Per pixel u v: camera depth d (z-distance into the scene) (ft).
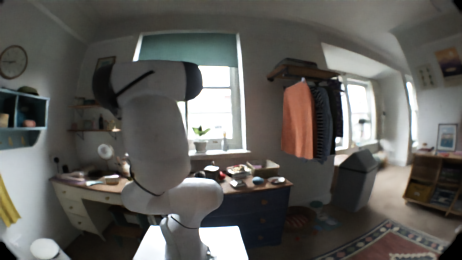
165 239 0.933
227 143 4.285
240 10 4.304
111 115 3.777
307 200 4.577
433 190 1.618
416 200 2.123
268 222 2.804
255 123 4.379
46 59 1.958
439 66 1.803
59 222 1.669
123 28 3.824
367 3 2.458
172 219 1.048
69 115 3.294
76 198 2.166
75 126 3.236
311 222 3.305
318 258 1.886
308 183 4.613
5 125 0.781
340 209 4.008
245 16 4.475
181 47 4.254
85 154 3.575
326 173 4.737
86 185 2.306
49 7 1.059
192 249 0.931
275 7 4.025
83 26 2.893
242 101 4.530
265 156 4.397
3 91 0.649
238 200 2.721
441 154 1.738
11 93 0.852
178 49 4.240
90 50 3.631
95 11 2.897
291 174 4.515
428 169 2.093
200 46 4.342
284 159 4.486
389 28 3.320
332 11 3.627
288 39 4.599
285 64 3.436
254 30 4.494
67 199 2.101
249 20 4.489
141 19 3.923
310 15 4.209
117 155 3.766
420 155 2.565
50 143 2.423
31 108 1.702
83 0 2.053
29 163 1.548
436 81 2.179
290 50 4.659
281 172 4.463
